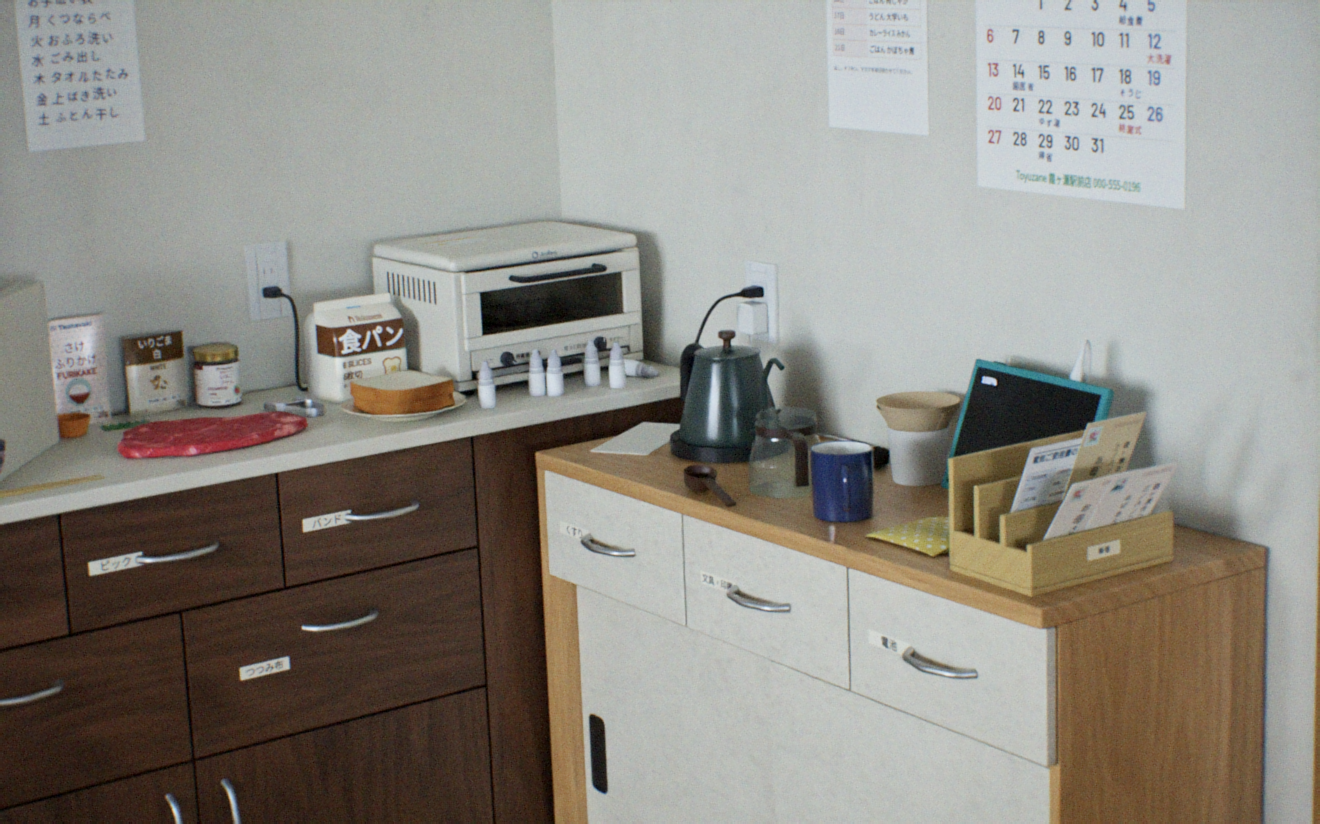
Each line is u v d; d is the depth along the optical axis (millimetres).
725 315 3590
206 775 3231
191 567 3170
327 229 3679
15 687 3050
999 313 3086
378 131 3704
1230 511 2808
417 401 3372
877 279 3280
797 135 3377
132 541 3114
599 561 3309
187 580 3169
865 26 3215
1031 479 2622
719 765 3205
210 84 3528
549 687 3520
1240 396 2767
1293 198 2657
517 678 3508
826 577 2881
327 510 3277
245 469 3179
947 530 2849
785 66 3375
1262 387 2737
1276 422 2728
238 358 3624
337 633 3317
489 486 3427
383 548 3339
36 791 3089
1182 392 2842
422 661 3406
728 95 3497
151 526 3127
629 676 3359
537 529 3488
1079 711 2619
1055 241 2980
